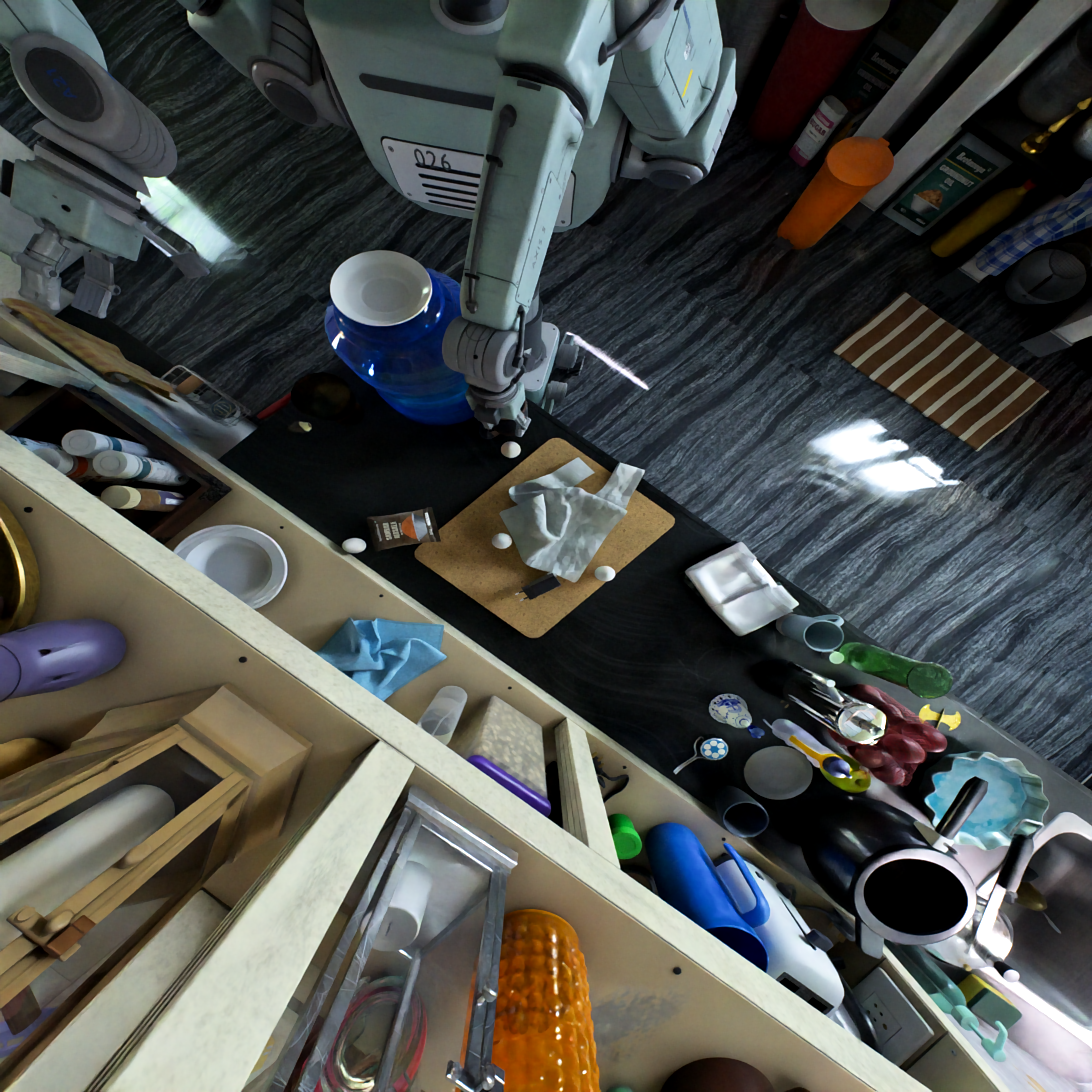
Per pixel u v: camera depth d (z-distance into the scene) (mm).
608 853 420
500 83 261
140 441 669
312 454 771
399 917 295
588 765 585
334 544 759
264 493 768
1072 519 1611
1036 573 1603
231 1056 151
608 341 1618
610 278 1626
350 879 235
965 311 1635
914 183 1507
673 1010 352
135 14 1645
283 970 181
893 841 626
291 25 460
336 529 767
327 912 212
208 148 1629
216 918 340
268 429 772
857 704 564
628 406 1611
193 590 380
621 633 765
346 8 403
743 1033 352
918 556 1601
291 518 738
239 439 1169
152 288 1609
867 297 1633
